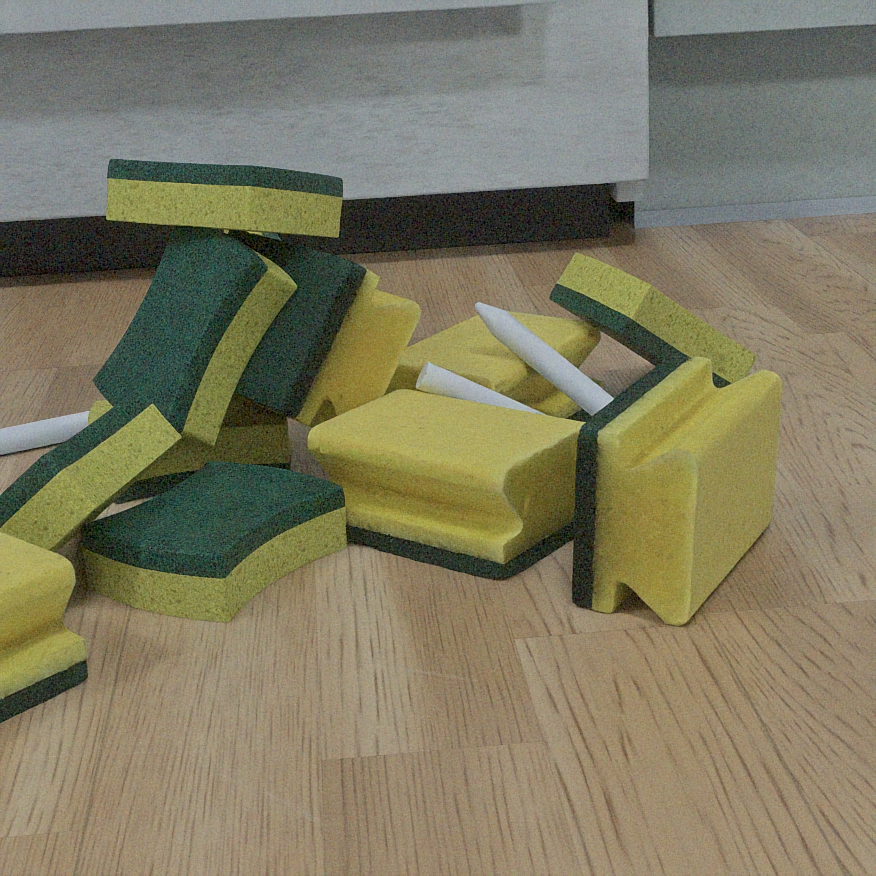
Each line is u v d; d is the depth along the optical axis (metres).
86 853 0.476
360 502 0.679
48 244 1.149
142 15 1.014
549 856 0.464
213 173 0.711
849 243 1.129
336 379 0.701
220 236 0.717
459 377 0.719
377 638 0.597
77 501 0.606
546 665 0.571
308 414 0.696
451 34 1.067
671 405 0.625
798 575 0.630
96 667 0.586
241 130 1.076
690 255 1.119
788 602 0.609
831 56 1.178
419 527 0.654
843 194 1.211
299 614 0.619
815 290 1.018
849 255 1.097
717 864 0.456
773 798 0.486
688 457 0.571
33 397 0.890
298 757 0.521
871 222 1.186
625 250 1.142
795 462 0.743
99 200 1.083
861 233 1.155
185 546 0.616
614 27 1.074
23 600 0.551
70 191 1.079
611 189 1.161
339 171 1.090
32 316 1.051
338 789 0.502
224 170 0.707
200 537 0.623
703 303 1.003
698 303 1.003
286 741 0.531
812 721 0.527
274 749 0.527
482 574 0.642
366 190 1.095
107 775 0.517
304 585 0.644
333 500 0.665
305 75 1.068
